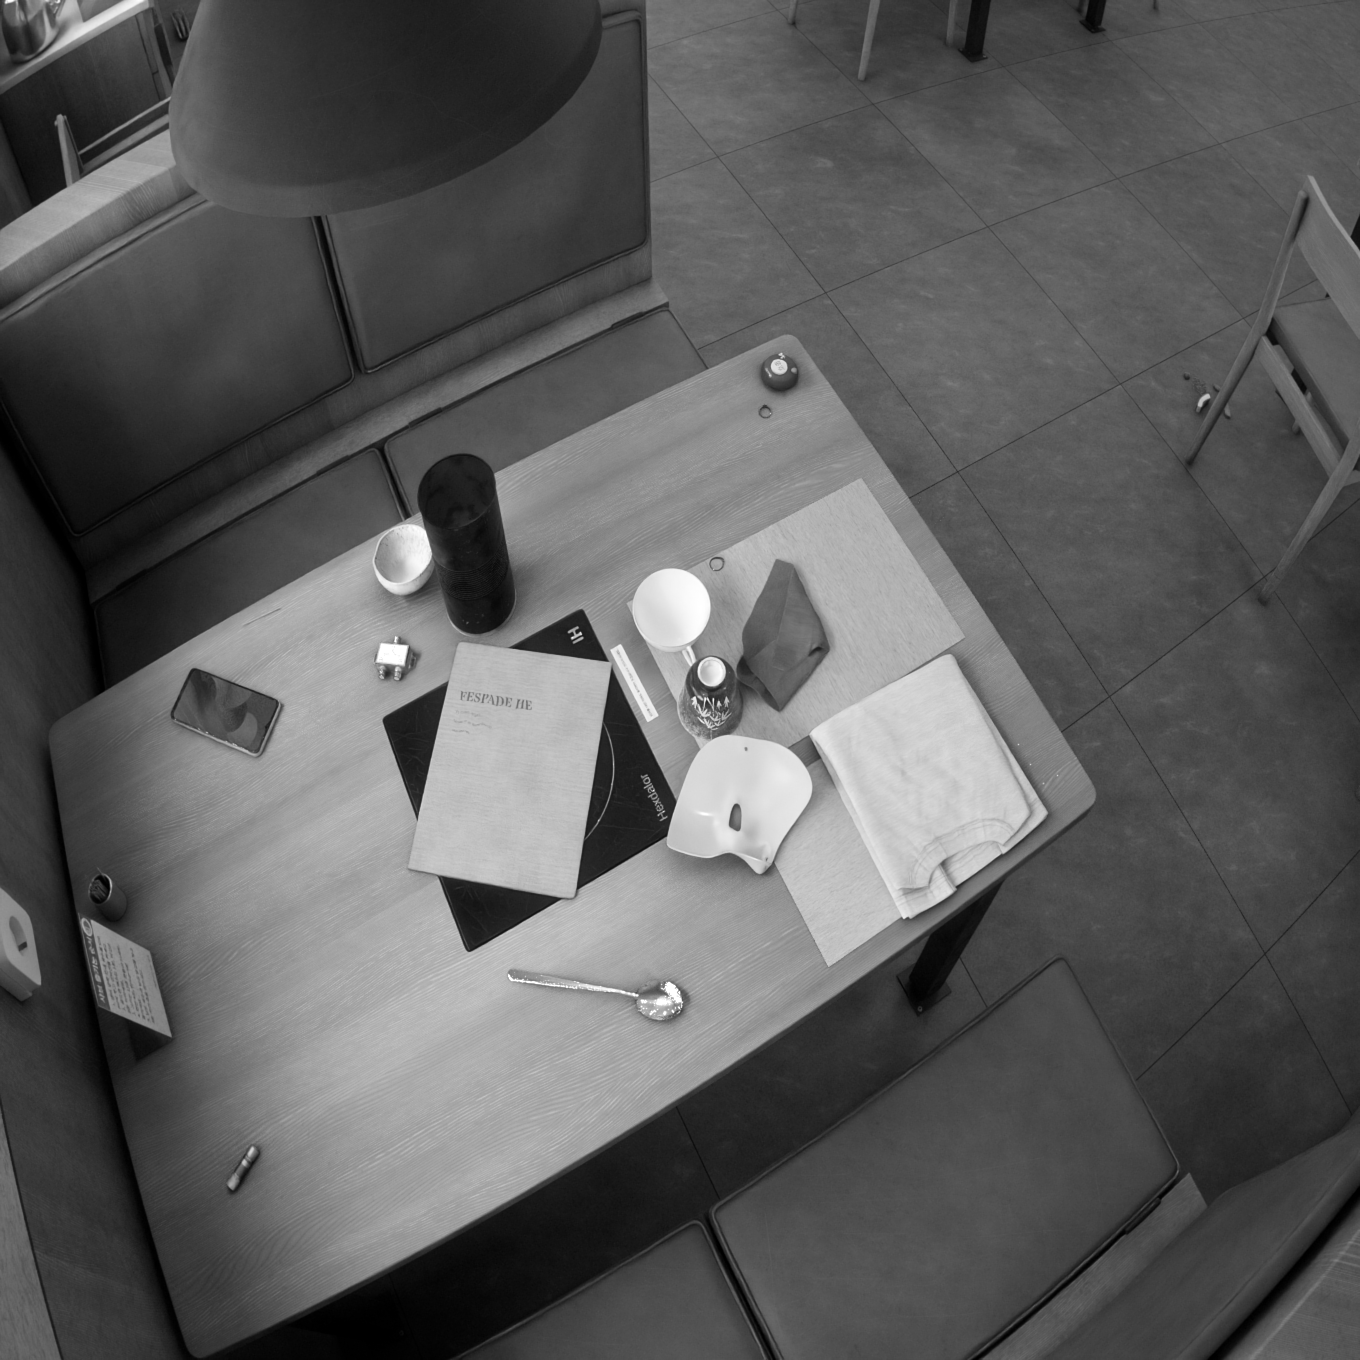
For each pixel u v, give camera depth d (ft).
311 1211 3.556
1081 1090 4.670
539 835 4.238
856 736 4.383
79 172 6.608
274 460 6.418
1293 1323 2.387
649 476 5.071
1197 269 9.489
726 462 5.110
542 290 6.542
